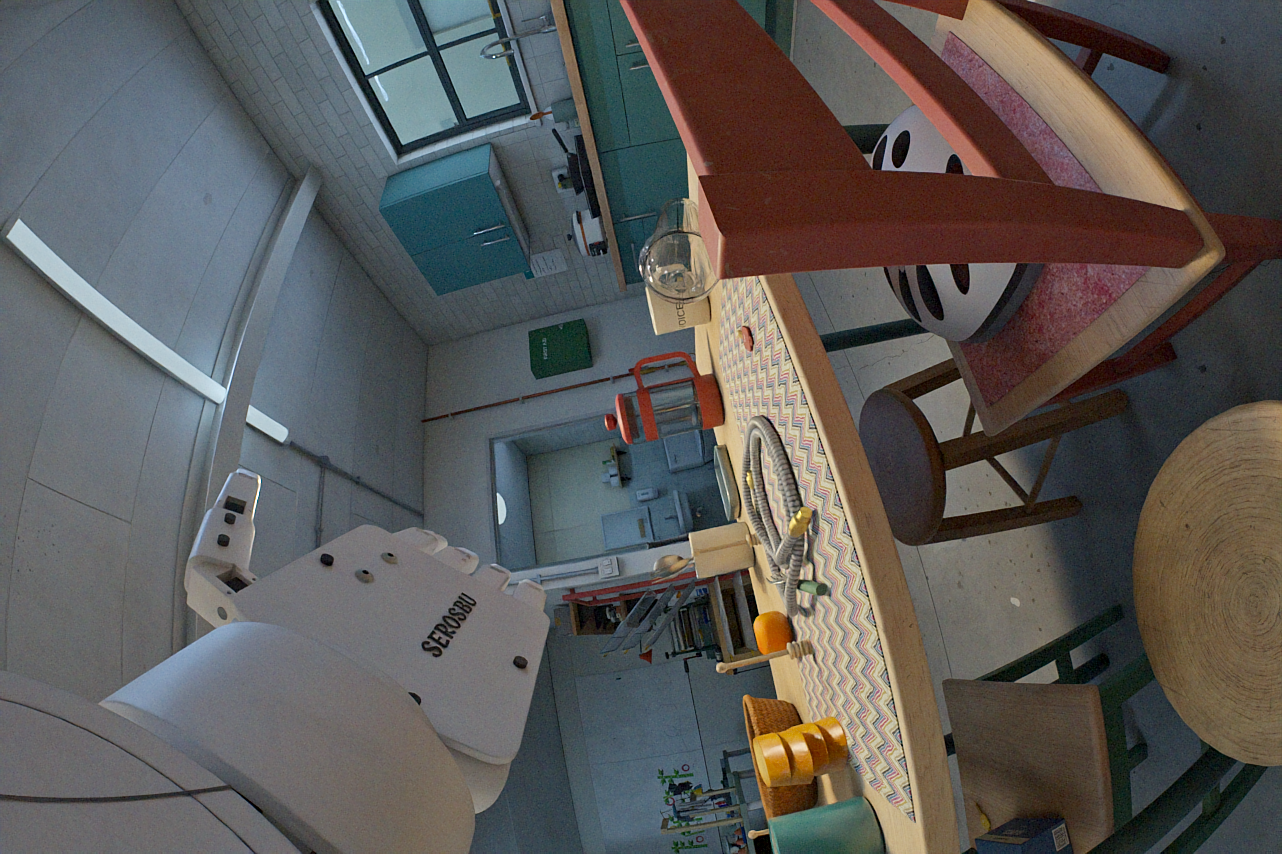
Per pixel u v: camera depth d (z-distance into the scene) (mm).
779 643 559
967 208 157
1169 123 350
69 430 760
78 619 656
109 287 933
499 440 3248
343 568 124
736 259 158
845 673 370
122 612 827
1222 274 265
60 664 541
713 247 161
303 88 1628
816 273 2055
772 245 154
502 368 3456
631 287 3498
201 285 1393
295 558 1733
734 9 234
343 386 2388
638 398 850
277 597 94
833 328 2017
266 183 1806
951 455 664
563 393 3302
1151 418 545
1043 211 161
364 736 56
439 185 2102
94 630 701
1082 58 352
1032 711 426
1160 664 237
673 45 208
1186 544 225
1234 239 173
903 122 381
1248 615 149
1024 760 426
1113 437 646
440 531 2968
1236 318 335
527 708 109
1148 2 270
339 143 1962
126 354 1013
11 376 551
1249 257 191
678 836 3831
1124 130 212
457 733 88
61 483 706
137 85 896
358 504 2322
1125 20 331
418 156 2185
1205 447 204
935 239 161
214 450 1265
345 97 1755
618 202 2095
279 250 1737
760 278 426
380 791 50
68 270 723
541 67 1902
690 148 182
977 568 1188
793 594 449
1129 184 228
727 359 693
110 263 930
